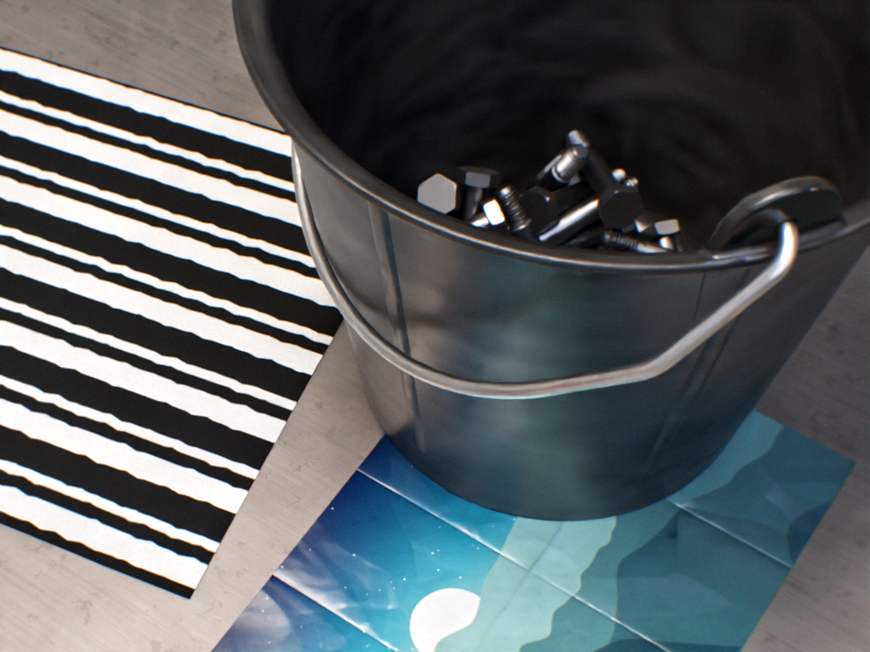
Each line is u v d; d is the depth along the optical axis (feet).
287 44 2.224
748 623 2.505
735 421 2.458
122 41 3.283
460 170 2.663
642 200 2.889
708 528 2.600
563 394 2.181
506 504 2.591
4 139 3.142
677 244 2.881
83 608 2.571
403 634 2.520
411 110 2.696
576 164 2.673
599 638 2.502
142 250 2.972
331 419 2.750
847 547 2.572
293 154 2.458
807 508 2.613
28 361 2.842
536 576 2.566
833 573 2.547
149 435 2.745
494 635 2.512
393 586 2.567
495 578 2.567
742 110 2.621
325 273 2.352
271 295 2.901
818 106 2.461
